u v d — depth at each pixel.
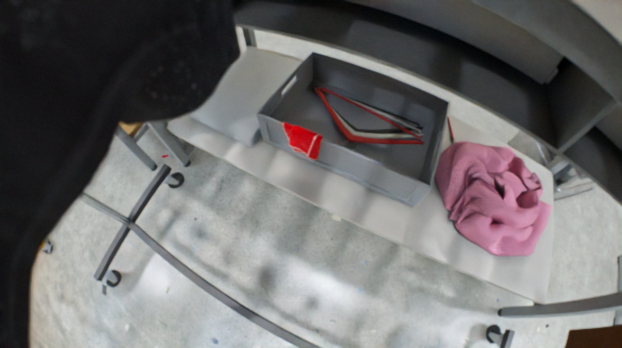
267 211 0.923
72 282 0.737
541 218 0.603
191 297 0.766
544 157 0.825
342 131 0.753
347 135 0.745
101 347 0.625
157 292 0.764
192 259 0.832
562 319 0.644
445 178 0.662
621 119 0.145
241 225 0.897
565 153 0.179
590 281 0.697
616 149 0.188
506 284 0.554
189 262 0.826
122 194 0.949
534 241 0.572
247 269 0.822
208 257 0.838
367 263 0.829
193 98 0.114
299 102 0.840
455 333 0.696
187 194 0.953
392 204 0.680
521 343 0.635
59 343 0.584
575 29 0.076
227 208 0.927
